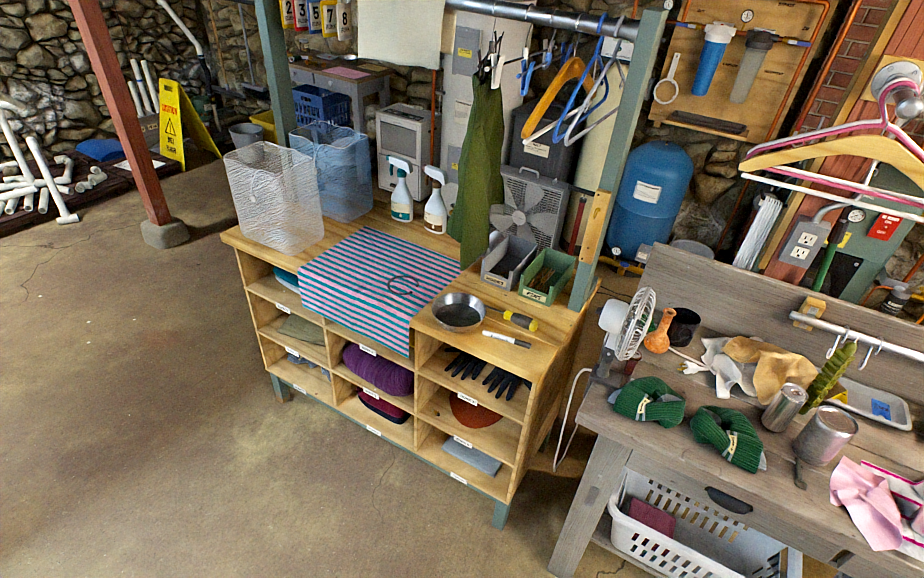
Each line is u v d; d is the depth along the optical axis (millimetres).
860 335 1162
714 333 1387
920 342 1152
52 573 1567
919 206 1020
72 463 1866
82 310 2531
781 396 1077
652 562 1517
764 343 1282
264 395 2188
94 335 2398
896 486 1031
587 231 1255
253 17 4245
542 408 1534
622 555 1569
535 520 1826
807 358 1304
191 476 1861
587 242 1272
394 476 1924
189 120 3911
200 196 3561
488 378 1497
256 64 4508
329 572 1631
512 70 2823
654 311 1446
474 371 1516
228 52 4566
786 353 1233
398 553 1696
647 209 2829
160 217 2964
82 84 3804
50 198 3205
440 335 1324
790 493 1000
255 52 4368
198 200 3513
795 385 1090
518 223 3112
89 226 3146
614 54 1059
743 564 1568
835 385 1115
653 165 2704
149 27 4133
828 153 1020
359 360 1720
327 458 1965
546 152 2942
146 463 1889
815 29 2339
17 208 3080
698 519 1605
